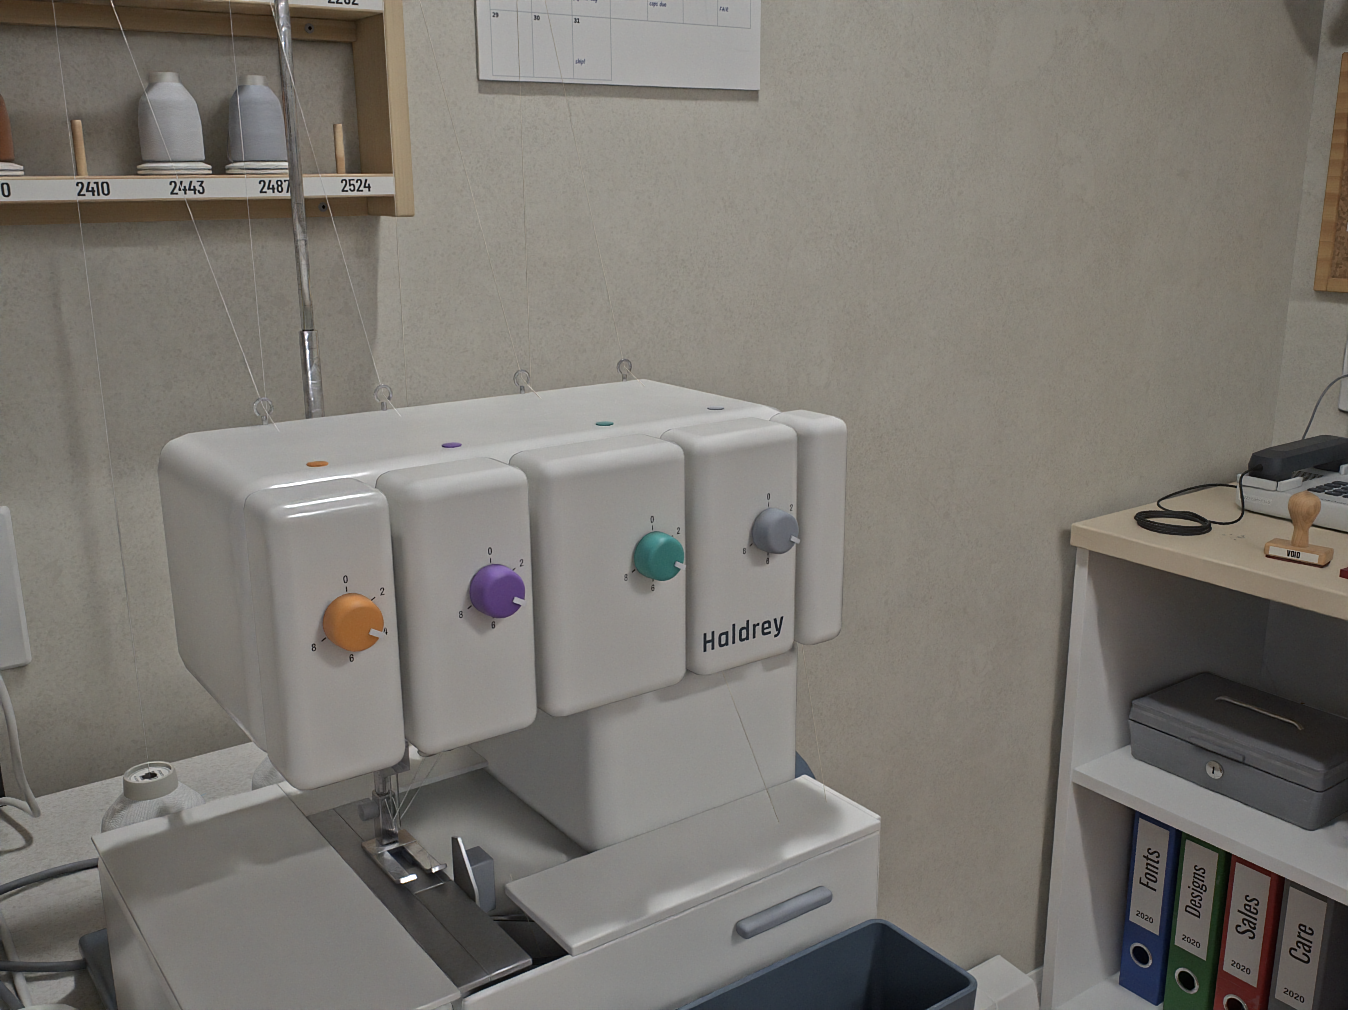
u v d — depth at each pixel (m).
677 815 0.577
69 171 0.825
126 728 0.922
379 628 0.427
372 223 0.951
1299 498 1.329
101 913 0.723
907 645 1.409
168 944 0.487
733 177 1.137
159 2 0.798
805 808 0.584
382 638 0.427
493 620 0.466
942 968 0.535
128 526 0.893
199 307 0.890
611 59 1.035
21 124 0.803
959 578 1.437
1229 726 1.506
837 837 0.559
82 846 0.796
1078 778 1.578
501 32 0.975
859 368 1.277
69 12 0.796
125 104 0.836
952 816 1.522
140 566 0.903
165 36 0.842
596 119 1.043
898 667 1.408
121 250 0.853
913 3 1.219
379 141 0.900
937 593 1.420
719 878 0.527
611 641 0.500
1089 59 1.384
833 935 0.570
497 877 0.559
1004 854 1.602
